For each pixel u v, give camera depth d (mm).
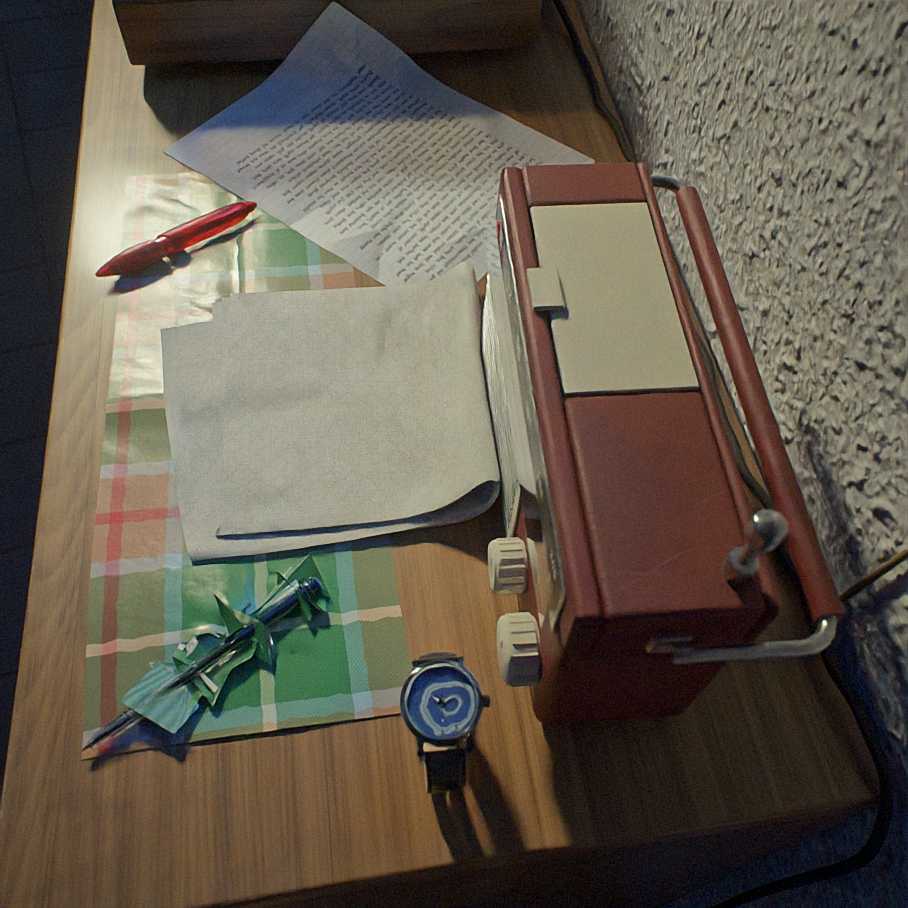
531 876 501
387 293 628
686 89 648
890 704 474
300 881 423
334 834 435
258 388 571
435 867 429
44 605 493
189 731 457
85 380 579
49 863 423
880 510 464
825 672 491
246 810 439
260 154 706
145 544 514
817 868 521
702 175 634
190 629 483
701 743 467
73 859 424
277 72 759
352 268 644
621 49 773
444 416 561
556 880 535
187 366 584
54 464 543
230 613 483
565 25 811
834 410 496
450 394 566
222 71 765
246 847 430
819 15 476
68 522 521
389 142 724
